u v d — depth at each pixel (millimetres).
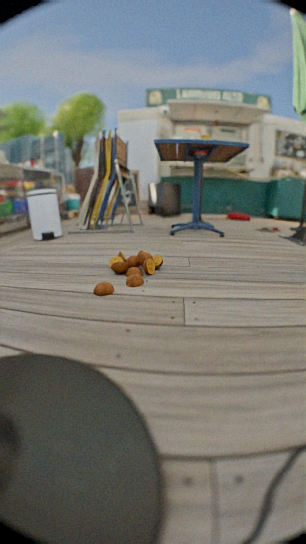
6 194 3899
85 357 357
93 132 9452
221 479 159
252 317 484
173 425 234
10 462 116
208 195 3660
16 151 4340
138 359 358
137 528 93
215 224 2368
